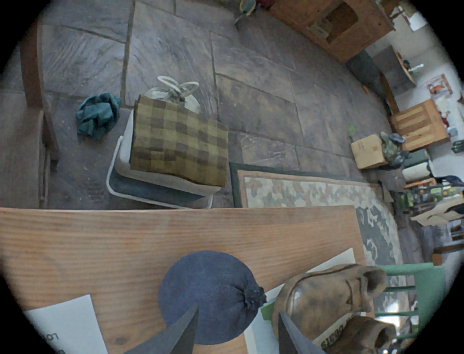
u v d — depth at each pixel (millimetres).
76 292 170
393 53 3281
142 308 196
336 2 2553
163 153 632
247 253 282
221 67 1509
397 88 3625
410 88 3670
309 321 241
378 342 314
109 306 181
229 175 1264
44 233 169
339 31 2602
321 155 1921
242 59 1681
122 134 981
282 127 1708
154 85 1157
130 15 1203
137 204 930
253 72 1712
